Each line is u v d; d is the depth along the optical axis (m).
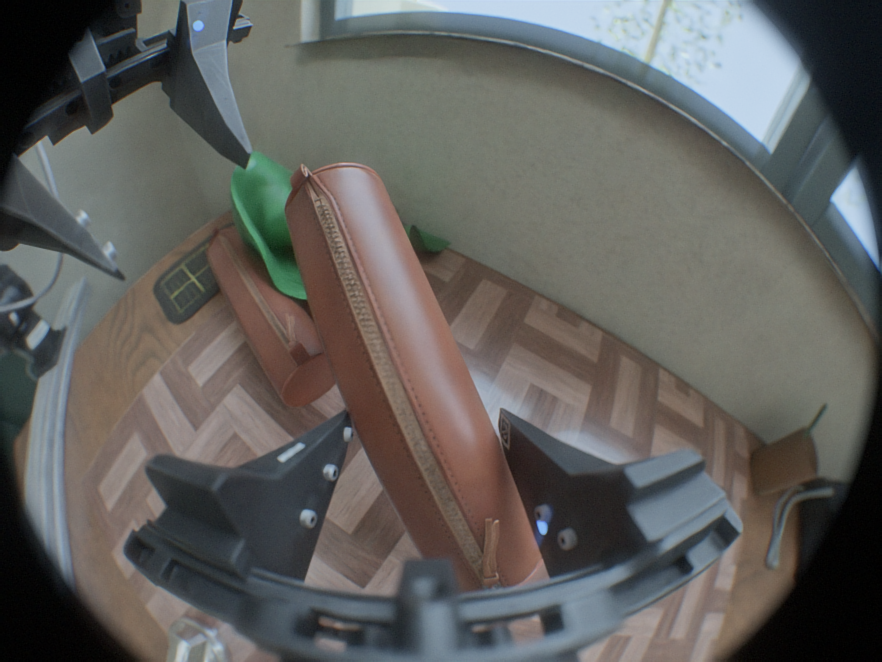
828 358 0.095
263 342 0.189
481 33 0.180
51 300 0.301
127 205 0.495
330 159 0.368
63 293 0.346
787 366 0.152
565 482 0.065
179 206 0.699
